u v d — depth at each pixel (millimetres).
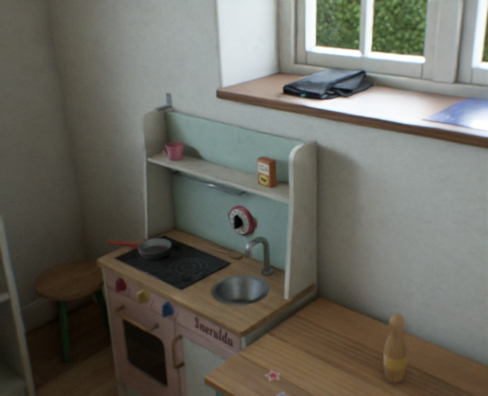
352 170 1626
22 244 2466
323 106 1613
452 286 1532
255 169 1822
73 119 2448
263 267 1887
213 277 1843
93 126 2371
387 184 1567
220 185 1946
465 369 1467
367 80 1822
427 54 1698
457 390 1403
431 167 1472
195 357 1785
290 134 1730
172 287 1800
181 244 2041
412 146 1489
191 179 1984
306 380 1446
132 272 1889
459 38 1627
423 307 1608
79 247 2663
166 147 2058
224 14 1803
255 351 1551
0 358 2233
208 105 1916
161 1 1917
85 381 2263
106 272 1982
